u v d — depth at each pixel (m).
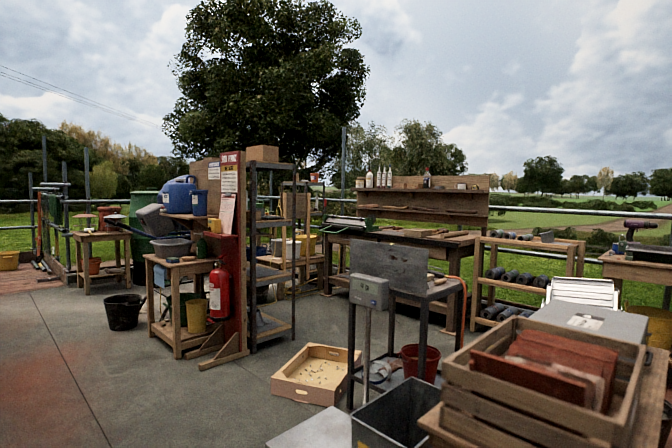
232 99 27.979
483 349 1.195
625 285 15.191
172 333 2.898
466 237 3.480
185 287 4.731
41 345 2.879
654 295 13.804
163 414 2.056
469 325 3.576
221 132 28.122
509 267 18.858
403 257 1.822
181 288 4.679
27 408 2.045
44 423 1.922
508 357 1.184
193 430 1.926
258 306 4.034
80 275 4.430
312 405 2.192
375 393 2.336
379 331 3.388
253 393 2.302
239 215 2.690
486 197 3.656
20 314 3.555
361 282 1.883
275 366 2.671
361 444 1.414
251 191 2.744
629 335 1.368
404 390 1.719
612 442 0.744
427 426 1.045
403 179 4.335
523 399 0.869
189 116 27.626
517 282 3.194
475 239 3.339
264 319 3.286
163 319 3.317
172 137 30.513
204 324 2.954
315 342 3.110
